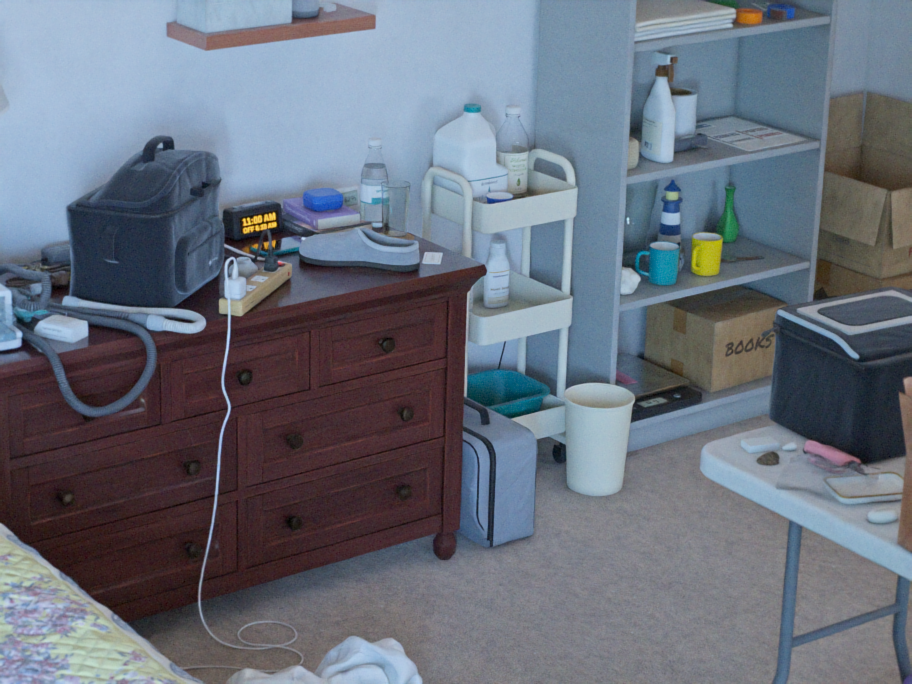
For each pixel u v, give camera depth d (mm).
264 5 5194
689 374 6257
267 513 5024
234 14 5153
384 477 5190
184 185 4769
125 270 4747
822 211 6387
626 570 5363
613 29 5636
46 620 3259
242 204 5490
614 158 5721
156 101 5264
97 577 4797
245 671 4375
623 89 5647
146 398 4735
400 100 5690
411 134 5741
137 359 4680
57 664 3143
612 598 5222
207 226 4868
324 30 5282
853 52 6638
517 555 5422
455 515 5348
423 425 5217
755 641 5043
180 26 5179
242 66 5379
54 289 4900
